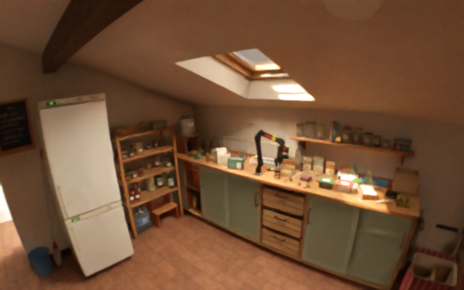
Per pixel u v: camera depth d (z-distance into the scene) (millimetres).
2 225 2711
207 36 1233
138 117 2956
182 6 960
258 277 2092
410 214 1377
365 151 2045
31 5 959
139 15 1085
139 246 2614
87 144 1885
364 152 2054
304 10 817
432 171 1617
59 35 1192
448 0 448
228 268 2247
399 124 1775
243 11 925
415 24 645
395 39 791
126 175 2669
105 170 2040
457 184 1451
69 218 1820
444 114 1345
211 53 1469
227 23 1054
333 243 1890
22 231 1947
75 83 2288
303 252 2130
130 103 2843
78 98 1770
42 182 2125
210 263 2333
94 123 1911
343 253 1833
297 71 1463
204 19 1052
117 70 2265
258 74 2413
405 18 641
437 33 625
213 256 2445
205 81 2164
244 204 2577
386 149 1791
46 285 1791
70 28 978
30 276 1854
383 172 1952
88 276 2015
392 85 1233
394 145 1733
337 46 1016
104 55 1818
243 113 2973
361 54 1015
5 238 2411
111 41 1485
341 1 646
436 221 1618
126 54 1731
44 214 2151
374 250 1649
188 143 3453
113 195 2123
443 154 1526
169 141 3376
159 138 3242
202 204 3066
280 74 2157
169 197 3287
